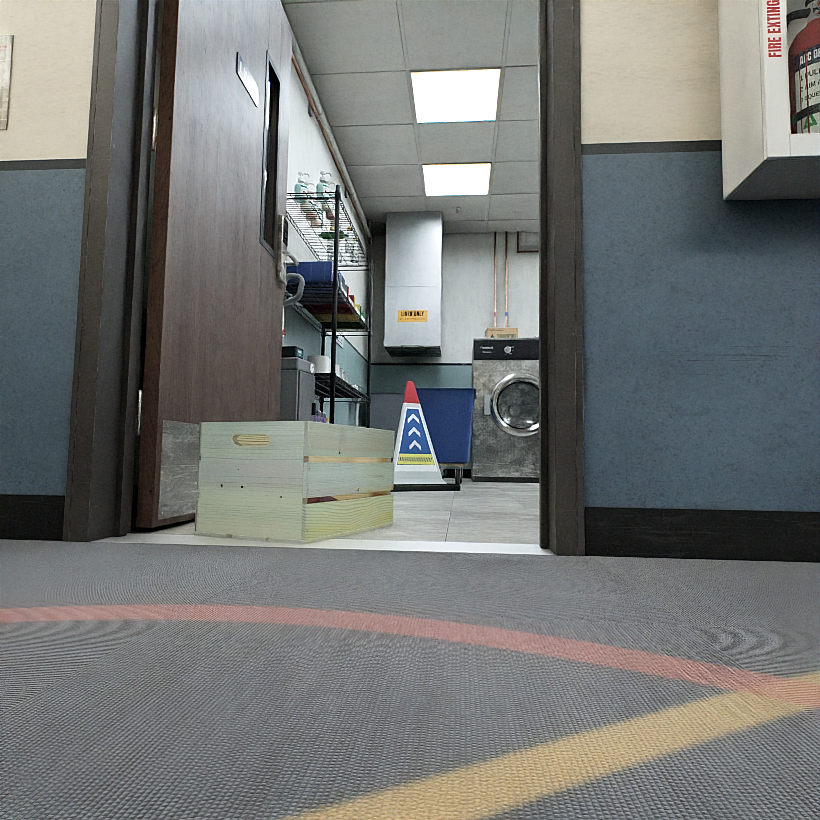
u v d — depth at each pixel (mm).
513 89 4014
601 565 1113
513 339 5433
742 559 1196
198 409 1736
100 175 1375
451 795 342
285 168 2563
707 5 1300
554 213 1278
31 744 394
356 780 356
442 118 4355
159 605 765
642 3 1313
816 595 883
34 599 786
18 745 392
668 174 1276
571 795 343
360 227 5906
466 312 6505
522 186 5428
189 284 1672
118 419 1419
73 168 1395
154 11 1537
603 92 1304
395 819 318
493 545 1354
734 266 1248
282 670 538
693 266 1255
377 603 793
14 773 358
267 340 2345
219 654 579
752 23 1139
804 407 1213
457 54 3676
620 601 826
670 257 1261
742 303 1241
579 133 1288
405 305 5945
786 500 1201
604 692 498
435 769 370
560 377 1248
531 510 2337
